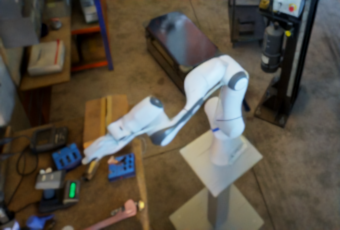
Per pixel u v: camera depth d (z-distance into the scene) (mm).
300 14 2697
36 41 2248
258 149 3088
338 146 3204
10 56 2270
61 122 2138
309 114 3432
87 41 3470
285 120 3320
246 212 2680
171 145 3031
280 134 3226
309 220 2702
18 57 2421
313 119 3393
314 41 4268
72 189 1826
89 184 1887
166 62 3501
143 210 1816
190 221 2596
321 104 3542
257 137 3176
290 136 3222
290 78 3090
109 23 4106
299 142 3186
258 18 4212
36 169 1923
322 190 2884
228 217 2642
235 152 2149
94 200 1832
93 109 2062
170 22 3703
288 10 2569
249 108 3382
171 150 3000
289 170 2977
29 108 2590
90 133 1949
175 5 4498
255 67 3825
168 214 2628
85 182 1893
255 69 3803
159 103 1521
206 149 2174
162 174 2840
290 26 2748
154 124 1530
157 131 1516
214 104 1959
